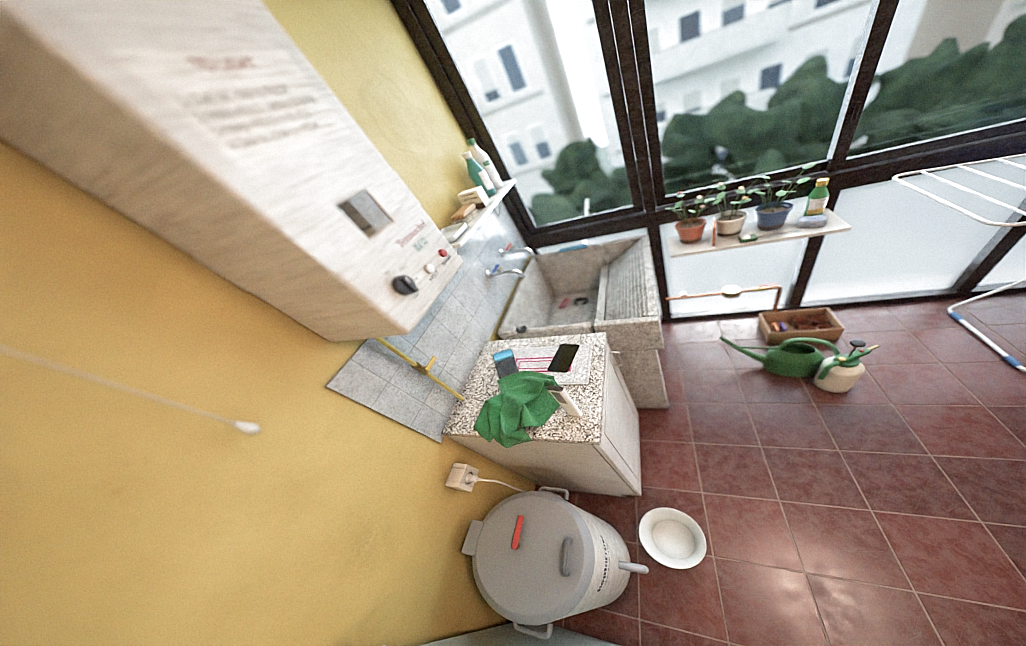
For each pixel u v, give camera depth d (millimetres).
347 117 533
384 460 761
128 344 427
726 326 1932
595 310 1739
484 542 884
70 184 403
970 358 1365
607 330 1148
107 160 361
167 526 436
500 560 835
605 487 1254
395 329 582
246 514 514
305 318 603
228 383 517
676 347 1931
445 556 896
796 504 1171
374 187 565
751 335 1822
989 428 1164
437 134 1160
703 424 1511
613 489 1263
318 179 470
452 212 1175
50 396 369
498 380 1023
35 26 262
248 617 498
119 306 425
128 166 363
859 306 1743
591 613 1118
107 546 389
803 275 1651
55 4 273
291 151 439
